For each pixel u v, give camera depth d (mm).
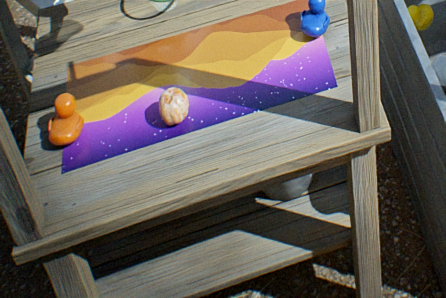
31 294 2089
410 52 1829
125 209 1449
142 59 1723
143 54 1734
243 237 1857
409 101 1935
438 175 1773
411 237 2059
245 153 1504
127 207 1452
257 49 1701
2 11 2229
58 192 1497
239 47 1712
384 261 2020
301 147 1498
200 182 1469
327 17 1698
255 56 1686
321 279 2005
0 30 2279
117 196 1472
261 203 1917
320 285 1994
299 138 1514
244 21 1771
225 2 1829
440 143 1700
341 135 1507
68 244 1441
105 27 1815
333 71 1629
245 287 2015
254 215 1896
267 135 1528
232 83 1638
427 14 2059
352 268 2016
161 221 1536
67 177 1520
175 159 1515
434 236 1932
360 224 1692
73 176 1519
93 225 1435
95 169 1524
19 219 1389
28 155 1572
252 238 1852
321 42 1693
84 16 1852
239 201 1929
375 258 1772
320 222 1860
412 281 1974
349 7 1358
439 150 1721
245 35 1737
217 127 1559
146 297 1784
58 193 1496
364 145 1511
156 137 1559
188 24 1788
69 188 1500
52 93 1684
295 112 1561
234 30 1753
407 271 1994
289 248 1822
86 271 1591
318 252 1817
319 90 1594
